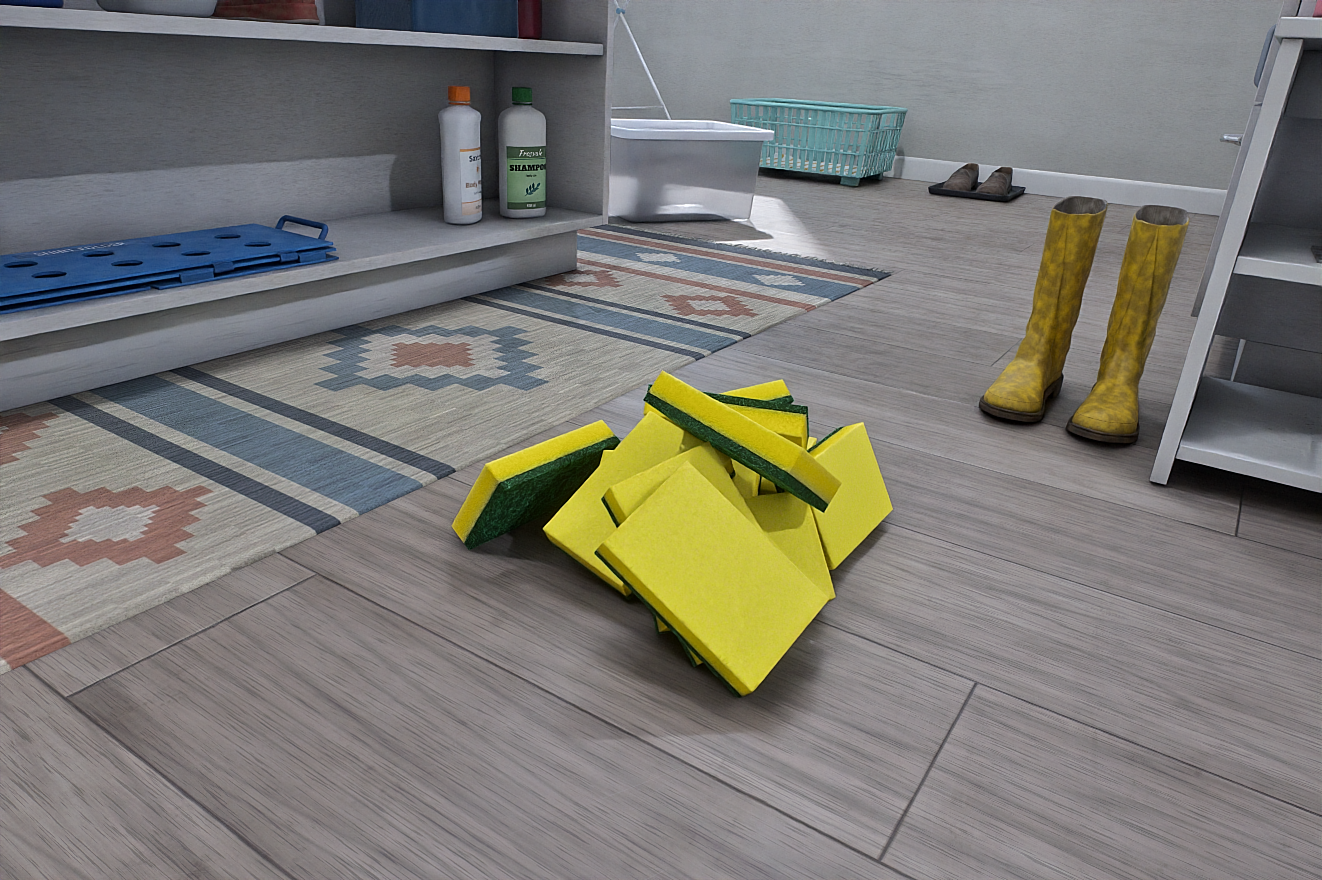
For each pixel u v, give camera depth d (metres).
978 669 0.656
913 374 1.280
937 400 1.185
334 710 0.582
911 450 1.025
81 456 0.894
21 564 0.711
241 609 0.678
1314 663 0.684
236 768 0.532
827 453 0.780
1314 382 1.125
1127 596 0.759
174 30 0.988
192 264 1.096
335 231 1.435
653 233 2.160
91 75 1.168
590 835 0.499
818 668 0.647
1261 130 0.824
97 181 1.207
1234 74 2.874
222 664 0.618
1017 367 1.164
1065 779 0.558
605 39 1.585
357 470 0.896
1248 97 2.872
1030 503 0.914
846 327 1.492
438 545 0.779
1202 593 0.770
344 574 0.730
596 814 0.513
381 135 1.566
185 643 0.637
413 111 1.609
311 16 1.149
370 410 1.041
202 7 1.069
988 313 1.626
